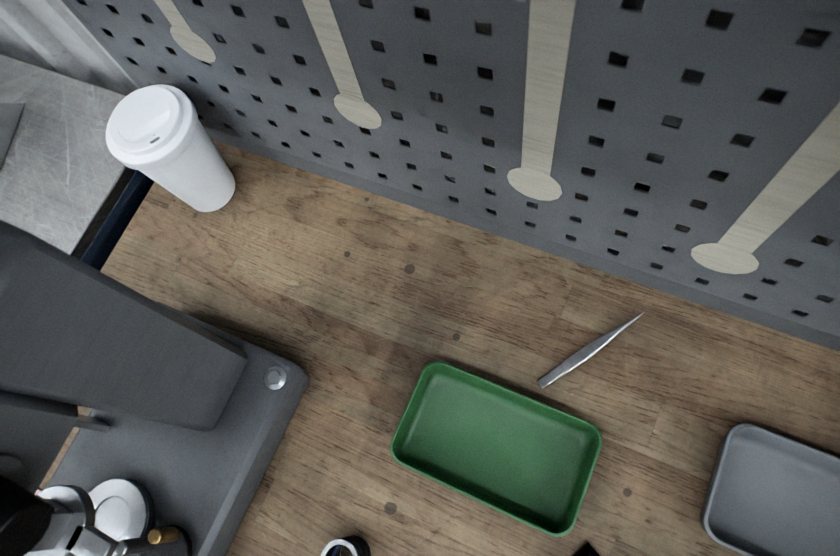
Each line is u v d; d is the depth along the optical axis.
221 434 0.525
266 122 0.566
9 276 0.284
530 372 0.547
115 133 0.546
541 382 0.538
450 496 0.522
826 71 0.255
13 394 0.315
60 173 0.725
